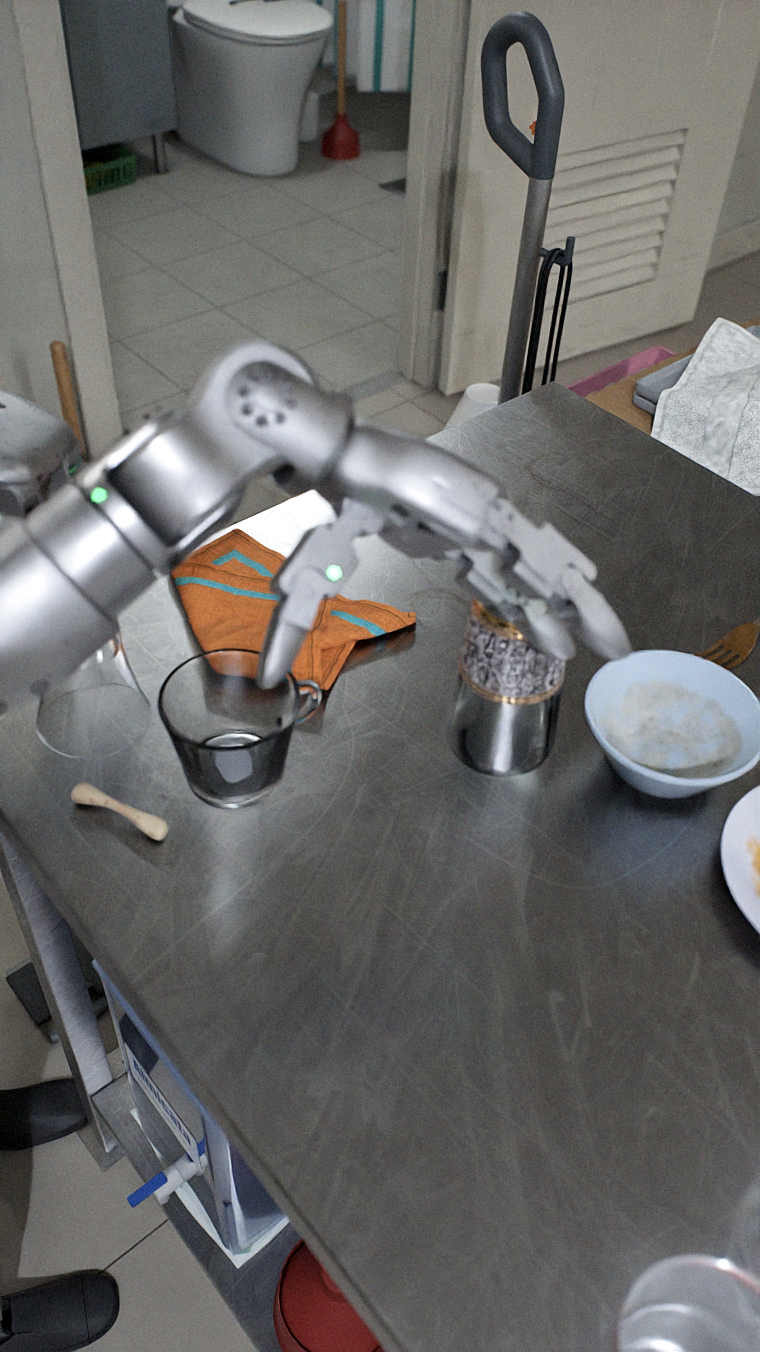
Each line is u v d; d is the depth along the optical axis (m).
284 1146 0.571
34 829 0.707
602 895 0.689
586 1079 0.603
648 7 2.239
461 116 2.239
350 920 0.668
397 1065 0.604
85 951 1.397
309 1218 0.547
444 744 0.773
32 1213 1.296
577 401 1.106
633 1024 0.627
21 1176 1.325
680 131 2.521
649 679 0.773
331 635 0.825
